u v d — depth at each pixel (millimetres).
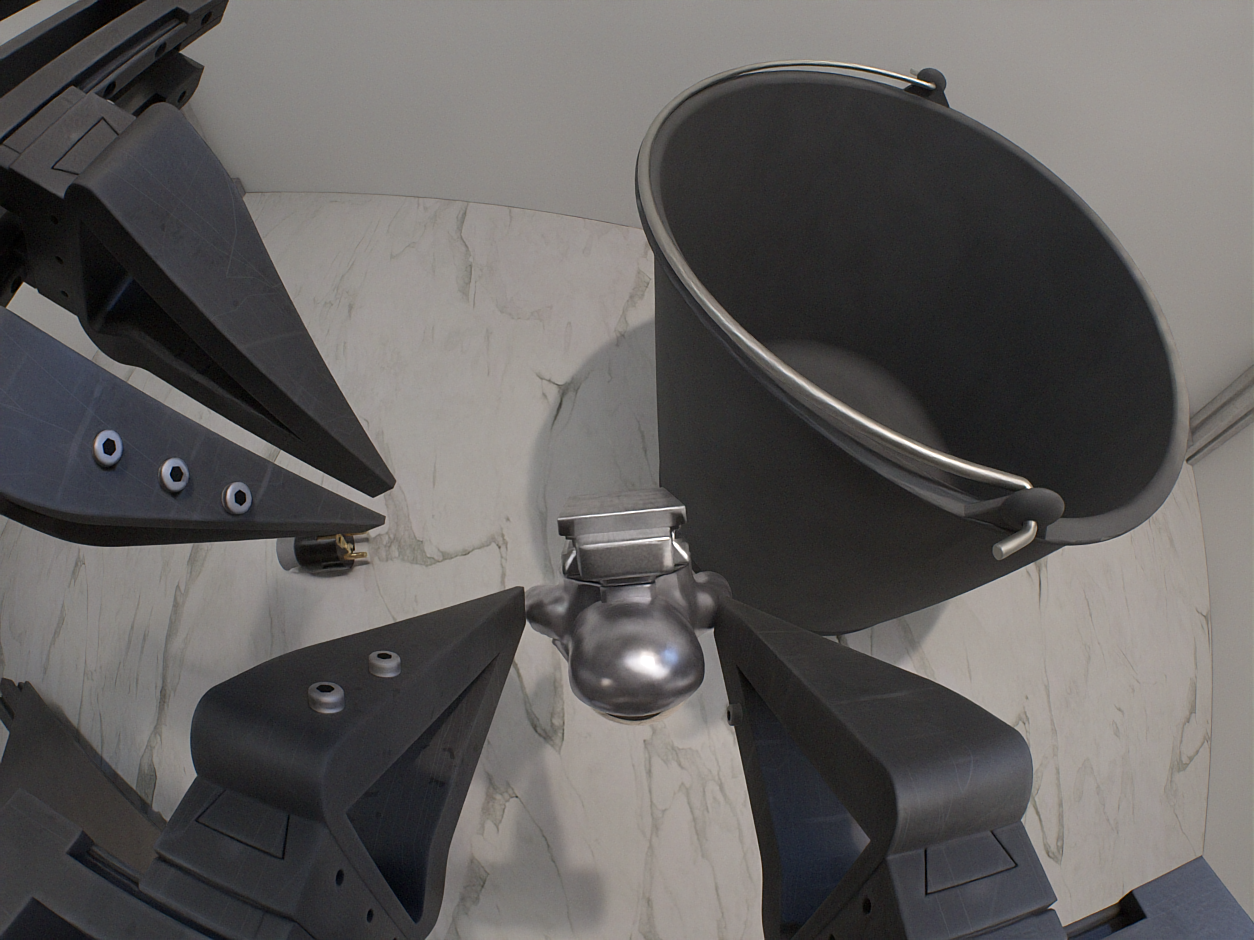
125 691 341
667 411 284
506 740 353
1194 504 417
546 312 516
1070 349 270
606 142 480
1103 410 233
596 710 98
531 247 557
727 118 263
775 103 271
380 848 69
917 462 436
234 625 380
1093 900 247
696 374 214
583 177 527
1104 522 136
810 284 417
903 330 418
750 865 309
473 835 320
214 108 502
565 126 474
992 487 354
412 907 64
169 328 76
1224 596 339
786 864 68
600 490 436
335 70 445
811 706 67
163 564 400
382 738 57
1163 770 290
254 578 400
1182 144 220
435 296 529
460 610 98
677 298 201
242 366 71
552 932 286
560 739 354
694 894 300
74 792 251
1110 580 386
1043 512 118
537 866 311
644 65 393
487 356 494
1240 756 247
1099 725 325
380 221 590
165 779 310
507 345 499
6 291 50
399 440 456
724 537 294
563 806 332
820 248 385
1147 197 277
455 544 416
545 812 330
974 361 371
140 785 303
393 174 581
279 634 380
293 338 76
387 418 466
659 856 315
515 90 446
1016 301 310
